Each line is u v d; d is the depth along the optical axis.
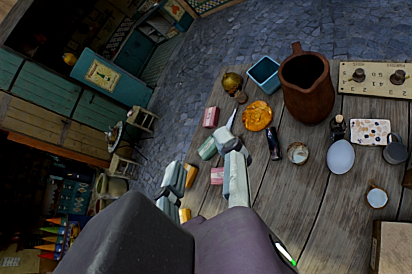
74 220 2.391
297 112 0.337
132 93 2.655
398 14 0.774
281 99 0.472
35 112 1.485
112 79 2.342
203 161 0.585
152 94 2.977
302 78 0.367
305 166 0.368
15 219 2.382
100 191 2.082
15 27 1.144
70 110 1.771
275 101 0.483
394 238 0.163
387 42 0.811
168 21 3.529
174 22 3.218
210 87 1.947
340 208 0.283
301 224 0.324
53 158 2.636
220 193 0.496
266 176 0.425
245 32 1.923
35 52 1.517
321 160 0.347
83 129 1.998
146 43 3.800
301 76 0.359
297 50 0.297
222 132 0.117
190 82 2.269
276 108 0.474
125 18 3.638
